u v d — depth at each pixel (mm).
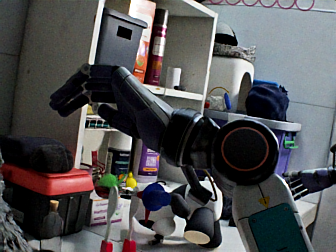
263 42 1658
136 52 1134
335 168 1253
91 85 524
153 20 1273
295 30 1590
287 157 1517
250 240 395
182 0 1251
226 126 438
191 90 1482
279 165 1449
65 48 996
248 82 1605
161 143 457
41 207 786
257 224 397
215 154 427
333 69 1515
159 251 853
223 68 1489
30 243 771
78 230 874
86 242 836
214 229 892
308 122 1564
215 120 1482
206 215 831
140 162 1403
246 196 410
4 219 552
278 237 389
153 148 480
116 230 945
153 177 1430
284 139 1412
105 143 1451
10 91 1085
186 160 458
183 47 1500
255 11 1674
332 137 1515
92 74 488
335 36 1509
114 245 847
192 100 1479
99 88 526
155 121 455
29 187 796
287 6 1607
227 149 424
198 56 1470
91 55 960
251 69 1556
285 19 1610
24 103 1069
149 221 877
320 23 1538
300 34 1580
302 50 1577
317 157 1544
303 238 386
